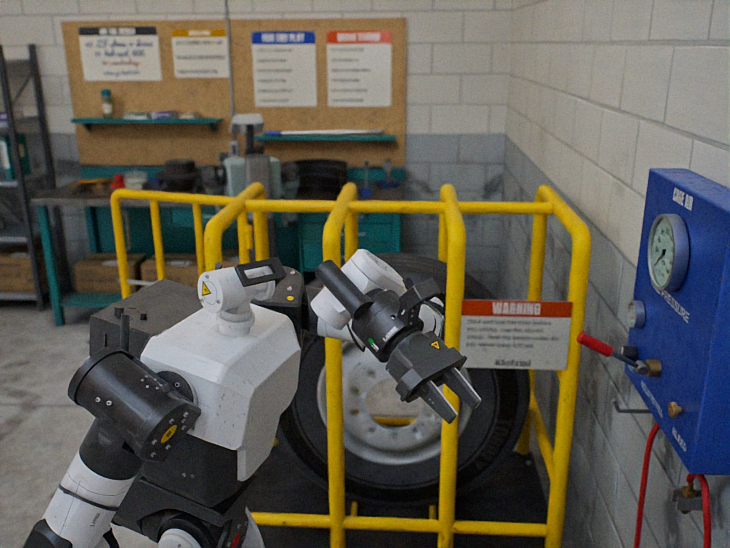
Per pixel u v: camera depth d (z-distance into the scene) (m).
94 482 0.958
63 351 4.402
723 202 1.281
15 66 4.971
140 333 1.097
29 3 4.827
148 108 4.976
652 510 1.832
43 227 4.570
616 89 2.217
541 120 3.503
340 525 2.549
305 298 1.347
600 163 2.389
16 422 3.579
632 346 1.696
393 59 4.750
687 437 1.383
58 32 4.875
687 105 1.639
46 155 5.113
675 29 1.725
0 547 2.689
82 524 0.977
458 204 2.513
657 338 1.559
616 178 2.207
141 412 0.931
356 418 2.694
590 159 2.533
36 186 5.247
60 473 3.150
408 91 4.832
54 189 4.778
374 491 2.829
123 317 1.046
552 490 2.450
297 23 4.720
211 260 2.251
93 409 0.953
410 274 2.548
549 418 3.193
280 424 2.771
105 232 5.291
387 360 1.045
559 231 3.037
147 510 1.265
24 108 5.063
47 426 3.539
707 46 1.538
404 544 2.682
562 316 2.221
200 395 1.048
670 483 1.712
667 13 1.781
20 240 4.902
